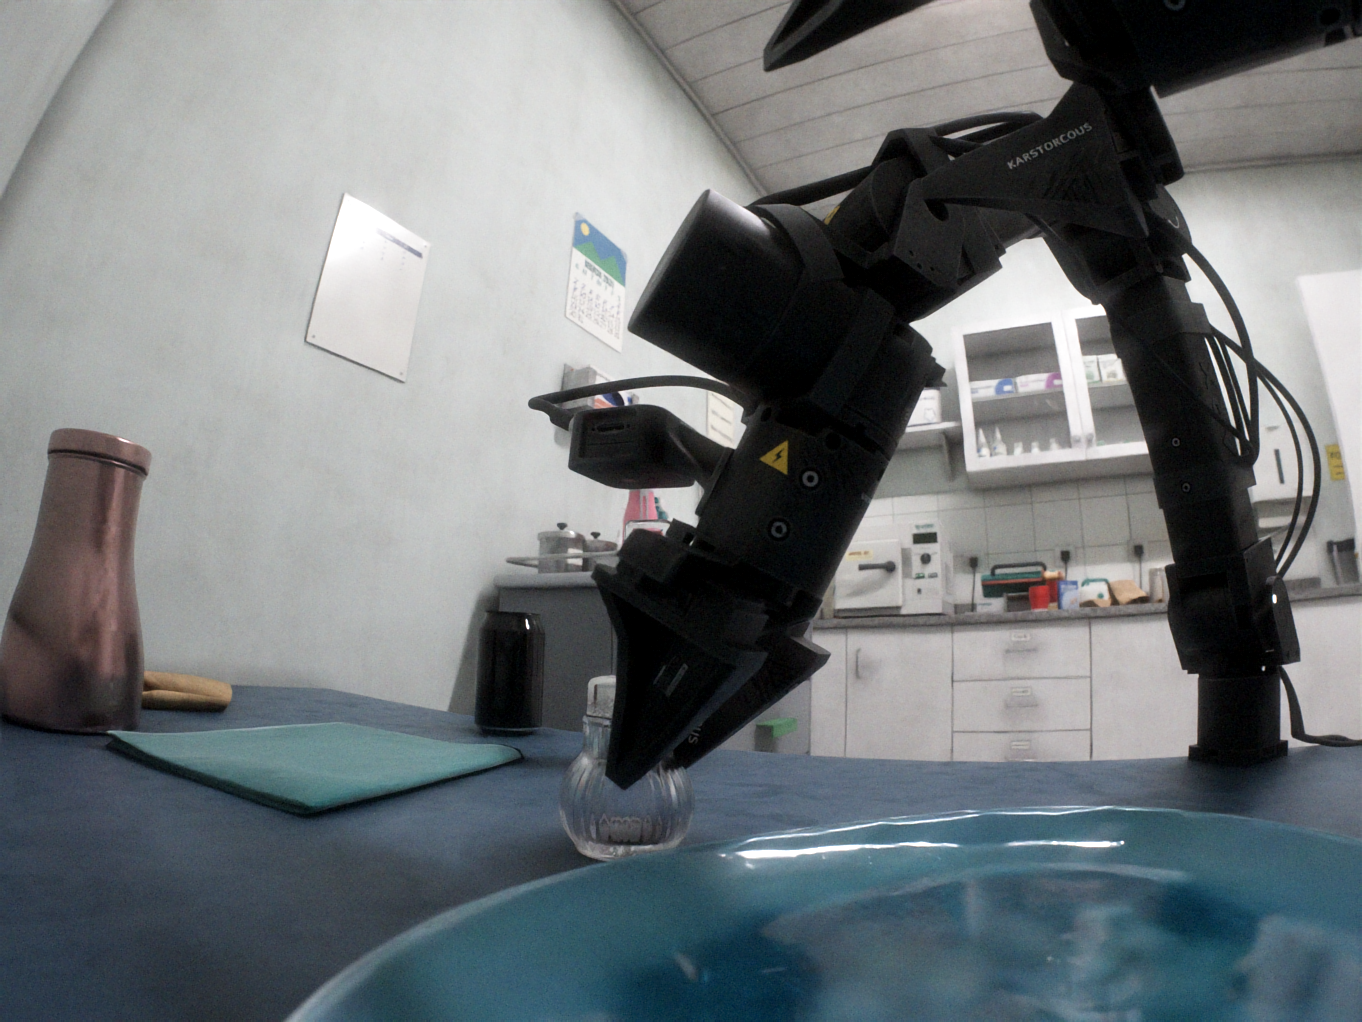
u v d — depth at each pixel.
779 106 2.357
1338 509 1.774
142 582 0.691
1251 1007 0.074
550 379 1.477
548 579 1.153
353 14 0.985
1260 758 0.300
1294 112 1.725
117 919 0.118
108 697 0.323
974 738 1.943
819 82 2.208
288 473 0.903
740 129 2.506
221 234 0.802
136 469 0.371
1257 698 0.310
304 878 0.181
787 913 0.164
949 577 2.365
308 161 0.931
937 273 0.234
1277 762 0.294
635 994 0.118
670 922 0.154
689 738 0.279
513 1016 0.102
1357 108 1.556
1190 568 0.344
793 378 0.227
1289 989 0.075
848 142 2.531
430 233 1.177
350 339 1.009
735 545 0.232
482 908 0.132
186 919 0.131
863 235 0.249
